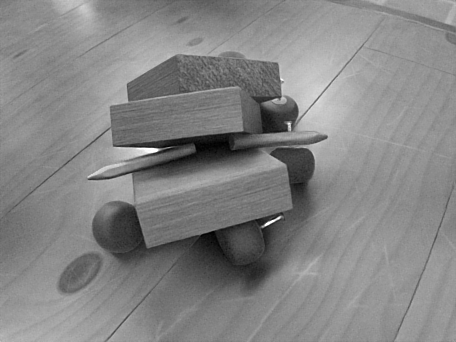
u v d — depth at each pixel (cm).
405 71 48.9
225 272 30.7
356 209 34.1
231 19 61.5
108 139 42.7
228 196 27.2
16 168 40.6
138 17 64.8
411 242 31.2
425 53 52.1
